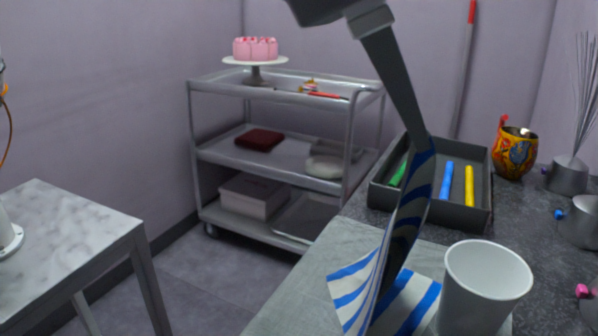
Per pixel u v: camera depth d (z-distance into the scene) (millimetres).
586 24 847
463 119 1609
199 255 1727
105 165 1323
